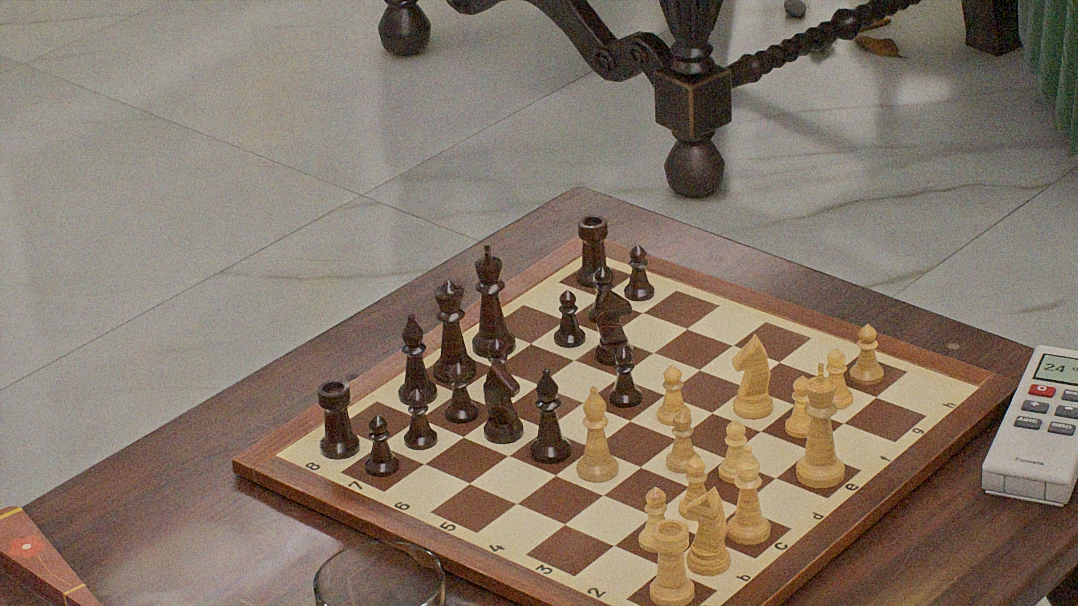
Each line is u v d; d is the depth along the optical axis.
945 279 2.619
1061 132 2.892
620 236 1.865
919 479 1.564
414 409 1.603
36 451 2.427
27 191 2.899
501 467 1.589
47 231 2.812
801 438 1.600
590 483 1.569
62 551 1.557
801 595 1.480
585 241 1.764
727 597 1.461
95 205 2.860
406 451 1.610
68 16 3.327
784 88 3.029
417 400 1.598
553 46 3.167
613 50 2.821
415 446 1.609
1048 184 2.786
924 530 1.529
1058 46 2.793
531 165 2.889
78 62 3.200
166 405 2.486
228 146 2.972
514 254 1.850
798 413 1.598
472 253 1.854
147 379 2.530
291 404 1.689
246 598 1.505
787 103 2.993
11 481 2.385
